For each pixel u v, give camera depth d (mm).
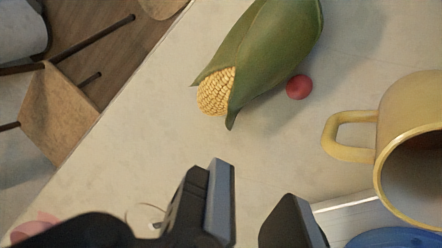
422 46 234
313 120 297
